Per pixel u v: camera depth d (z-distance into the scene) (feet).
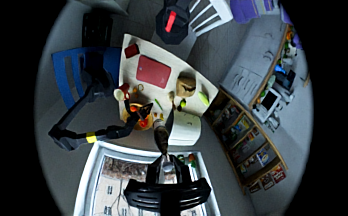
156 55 1.199
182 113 2.115
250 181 1.621
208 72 3.967
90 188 0.606
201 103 2.171
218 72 4.037
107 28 1.416
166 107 2.007
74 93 1.217
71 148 0.325
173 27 0.779
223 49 3.112
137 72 1.283
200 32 1.421
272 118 1.557
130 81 1.372
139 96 1.639
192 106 2.173
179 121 1.929
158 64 1.291
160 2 1.557
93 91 0.841
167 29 0.775
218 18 2.041
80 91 0.888
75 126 0.875
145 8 1.603
